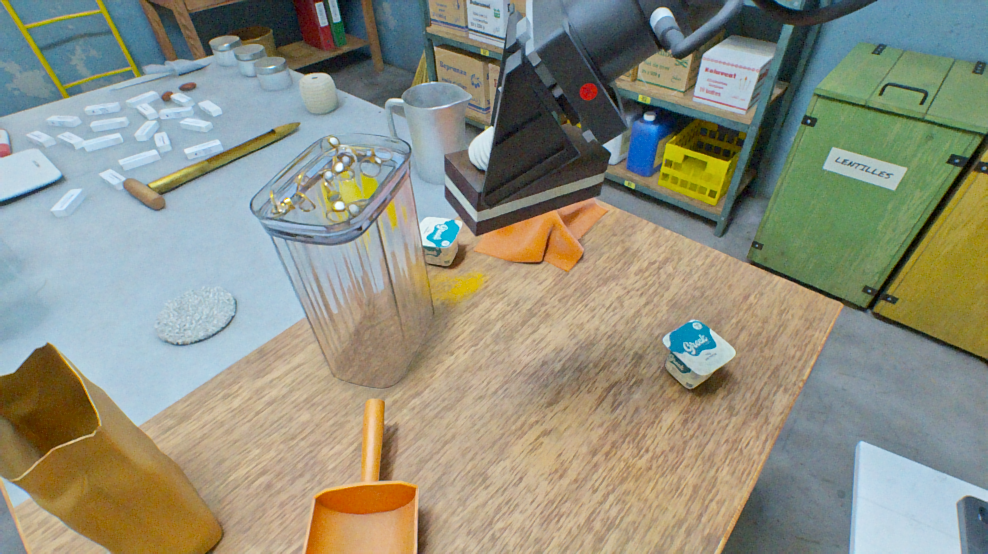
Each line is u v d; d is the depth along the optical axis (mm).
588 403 568
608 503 486
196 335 640
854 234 1628
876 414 1478
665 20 247
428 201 871
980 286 1473
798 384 581
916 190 1450
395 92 3261
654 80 1941
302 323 667
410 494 462
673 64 1859
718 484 497
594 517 477
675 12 260
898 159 1439
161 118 1131
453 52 2596
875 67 1569
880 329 1715
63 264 767
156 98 1213
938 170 1391
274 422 559
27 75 2564
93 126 1086
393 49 3509
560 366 607
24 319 683
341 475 512
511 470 512
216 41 1345
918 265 1552
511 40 273
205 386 596
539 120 291
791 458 1384
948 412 1478
